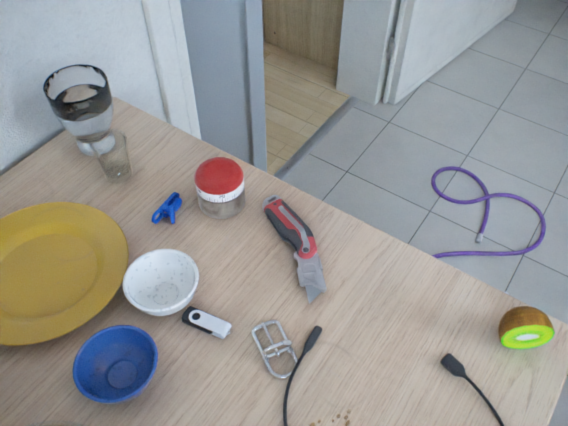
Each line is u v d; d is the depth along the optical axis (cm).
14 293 63.6
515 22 240.3
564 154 188.9
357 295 65.0
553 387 58.4
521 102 206.0
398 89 197.3
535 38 232.8
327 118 198.0
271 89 207.7
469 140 192.3
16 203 72.7
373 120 197.9
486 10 219.7
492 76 215.6
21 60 72.6
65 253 67.3
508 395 57.7
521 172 183.1
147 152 79.2
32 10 70.7
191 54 143.7
